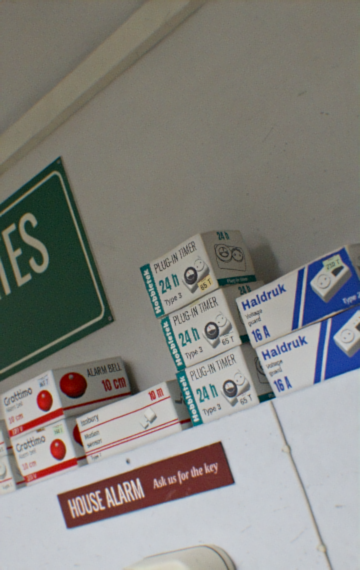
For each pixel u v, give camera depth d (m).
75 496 1.054
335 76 0.918
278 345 0.845
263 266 1.011
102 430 1.035
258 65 0.987
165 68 1.088
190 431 0.910
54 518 1.093
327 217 0.943
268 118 0.985
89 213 1.217
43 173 1.276
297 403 0.809
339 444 0.780
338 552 0.793
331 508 0.793
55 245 1.273
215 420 0.884
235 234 0.950
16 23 1.291
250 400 0.885
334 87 0.920
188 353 0.943
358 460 0.768
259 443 0.846
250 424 0.851
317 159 0.944
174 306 0.951
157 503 0.952
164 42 1.085
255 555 0.864
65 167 1.243
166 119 1.096
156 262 0.966
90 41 1.181
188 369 0.947
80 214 1.229
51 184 1.265
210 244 0.916
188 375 0.949
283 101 0.968
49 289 1.293
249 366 0.886
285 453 0.824
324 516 0.800
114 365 1.161
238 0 0.998
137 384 1.183
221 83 1.028
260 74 0.987
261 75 0.986
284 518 0.833
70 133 1.229
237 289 0.915
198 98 1.055
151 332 1.153
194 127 1.064
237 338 0.889
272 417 0.831
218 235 0.929
